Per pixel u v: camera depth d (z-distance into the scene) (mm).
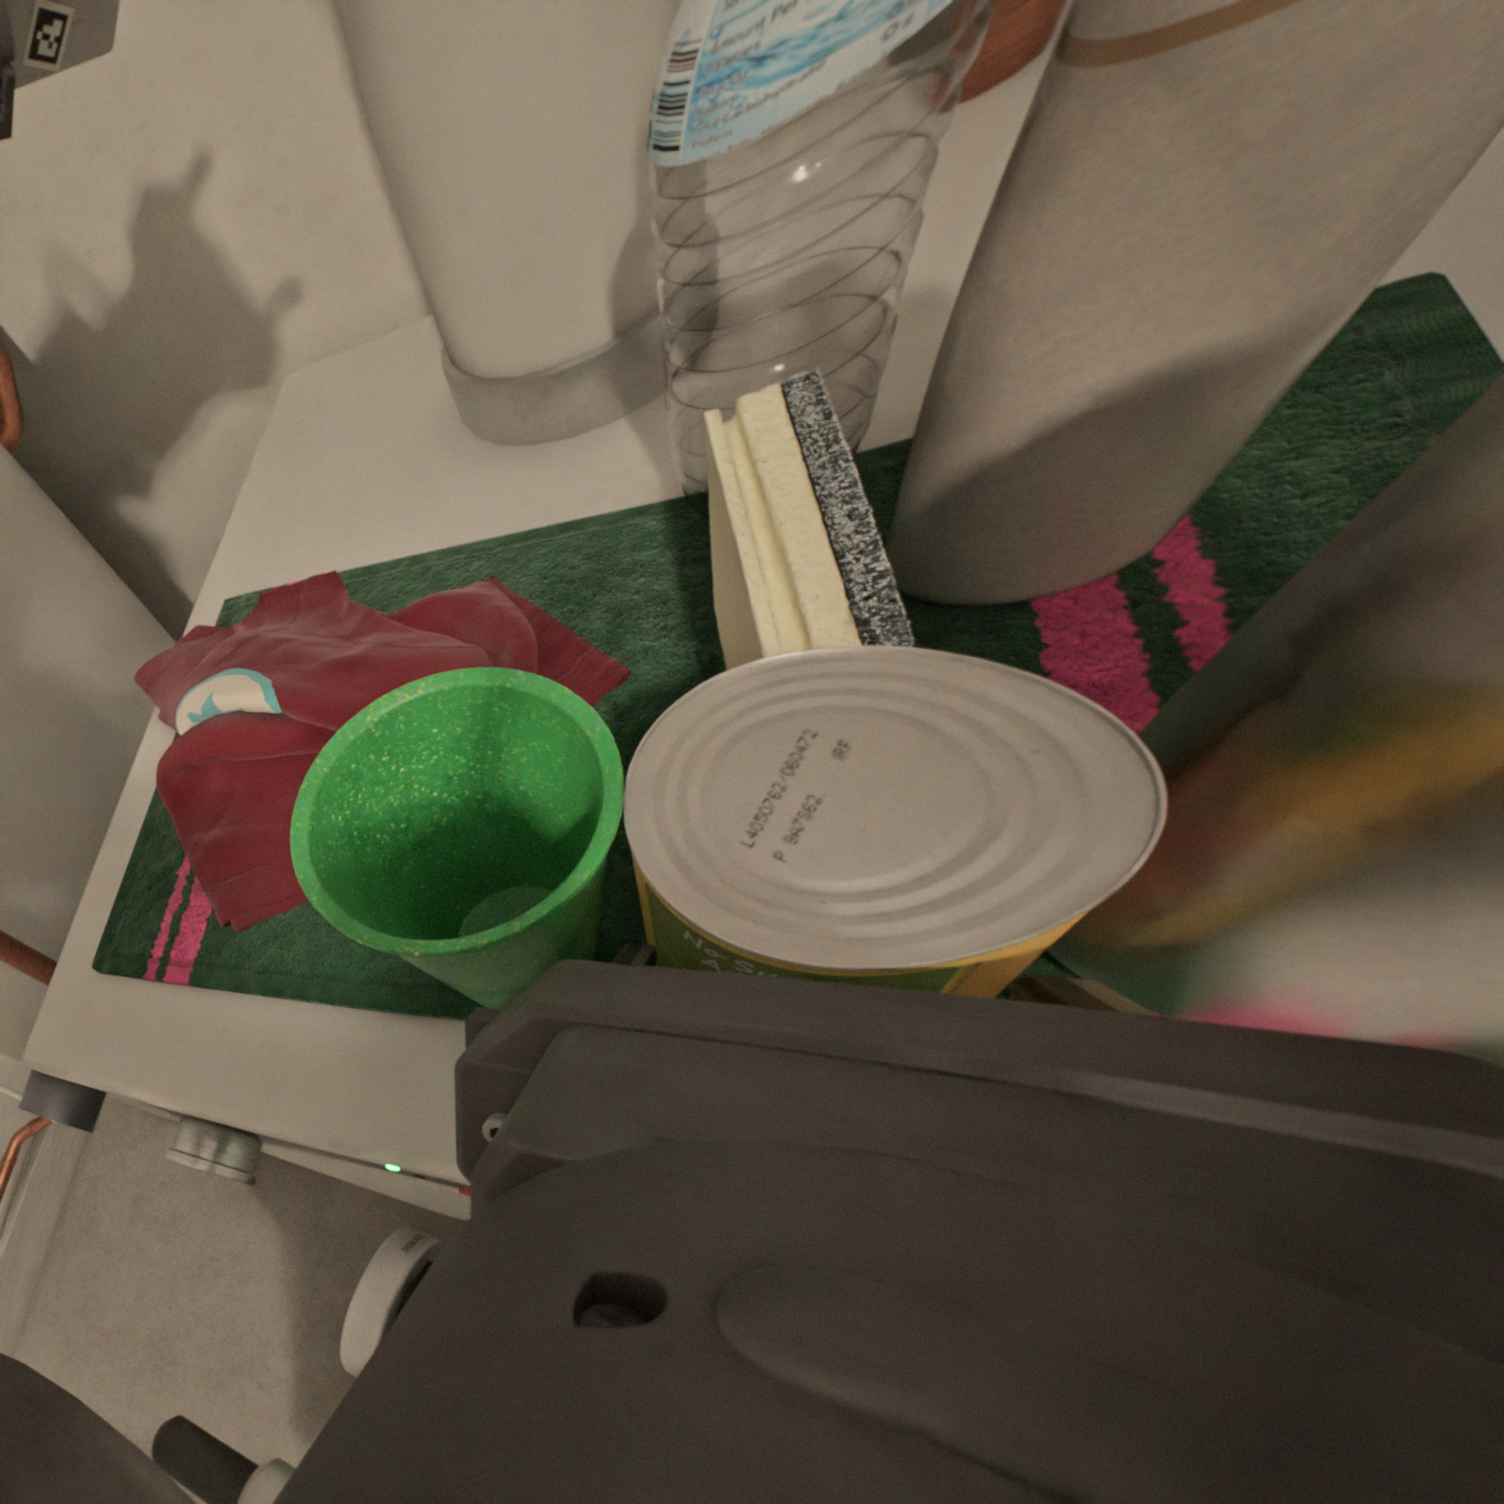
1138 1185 68
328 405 523
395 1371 56
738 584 187
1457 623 88
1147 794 107
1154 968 144
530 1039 124
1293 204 139
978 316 168
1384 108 130
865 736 131
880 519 244
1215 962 134
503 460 384
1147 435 169
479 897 261
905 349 275
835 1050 94
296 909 318
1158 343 156
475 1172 97
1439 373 190
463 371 377
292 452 517
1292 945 123
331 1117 268
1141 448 171
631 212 285
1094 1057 83
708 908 135
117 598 671
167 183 498
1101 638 194
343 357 548
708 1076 95
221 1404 1006
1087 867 106
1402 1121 70
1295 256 144
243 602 450
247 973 317
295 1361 981
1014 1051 85
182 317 591
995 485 186
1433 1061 78
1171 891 131
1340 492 187
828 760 133
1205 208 141
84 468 781
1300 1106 73
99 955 375
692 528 289
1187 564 193
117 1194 1294
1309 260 145
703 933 135
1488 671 88
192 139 469
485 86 258
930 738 125
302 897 317
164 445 723
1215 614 185
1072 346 160
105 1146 1361
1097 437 171
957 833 116
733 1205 51
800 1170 52
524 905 252
